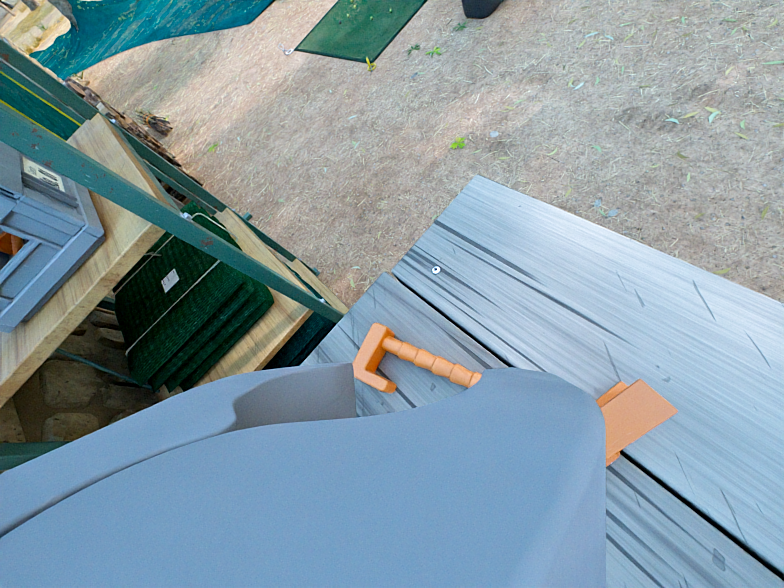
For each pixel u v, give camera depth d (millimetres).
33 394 660
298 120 2060
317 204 1673
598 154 1176
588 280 209
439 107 1602
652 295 192
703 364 171
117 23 5474
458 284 244
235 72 2743
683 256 948
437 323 238
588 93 1295
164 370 702
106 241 455
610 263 208
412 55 1857
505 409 51
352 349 257
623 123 1185
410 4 2082
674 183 1037
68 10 5725
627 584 151
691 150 1056
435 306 247
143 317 733
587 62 1358
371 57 2009
